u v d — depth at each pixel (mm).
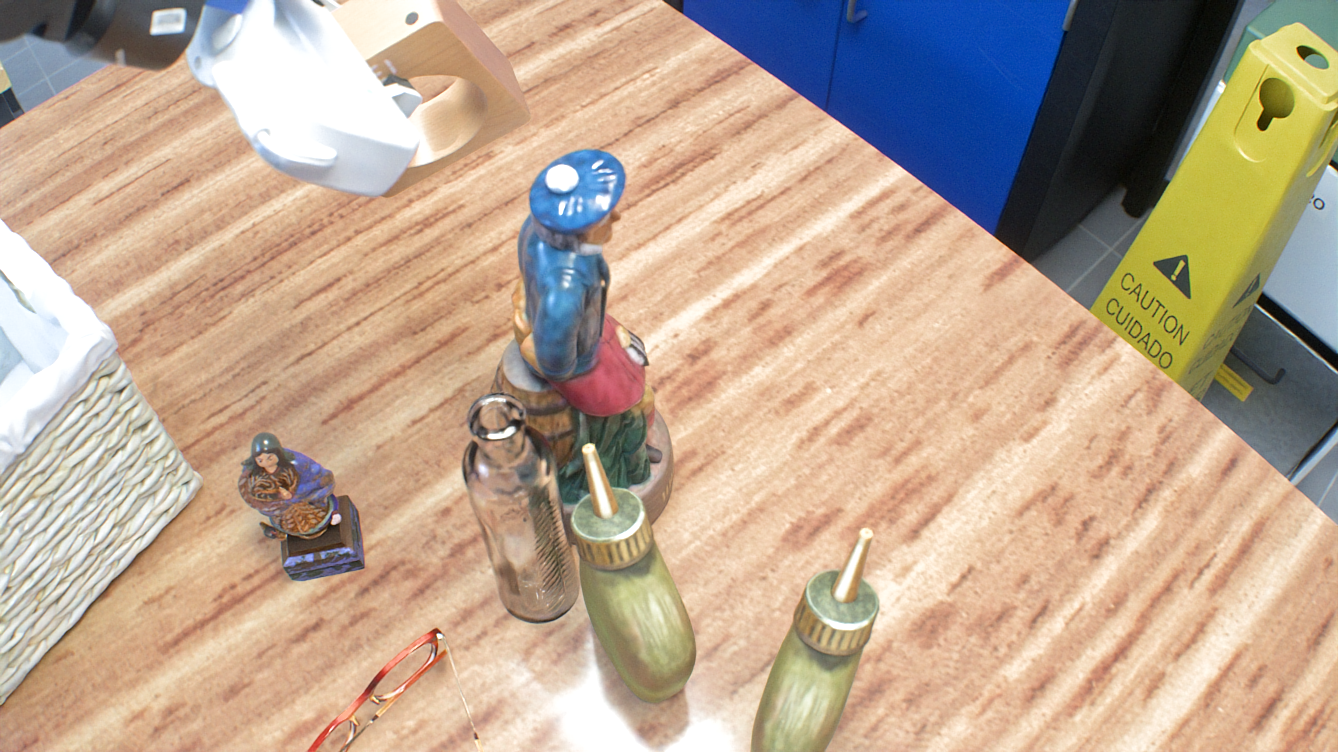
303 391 762
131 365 775
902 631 654
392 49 497
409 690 628
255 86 410
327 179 432
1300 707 607
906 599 667
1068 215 1694
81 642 636
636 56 997
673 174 898
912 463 729
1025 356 785
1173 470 723
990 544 690
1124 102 1513
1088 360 783
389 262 838
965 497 712
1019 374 775
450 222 864
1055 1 1133
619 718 620
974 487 717
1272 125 852
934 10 1298
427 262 838
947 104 1382
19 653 590
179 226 865
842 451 735
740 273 832
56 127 954
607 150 916
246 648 641
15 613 573
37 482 548
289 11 454
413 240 852
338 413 751
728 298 817
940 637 651
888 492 715
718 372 775
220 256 843
